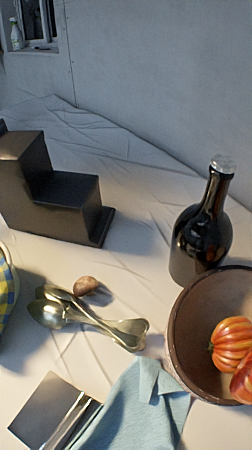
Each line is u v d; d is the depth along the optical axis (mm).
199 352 367
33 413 312
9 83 1513
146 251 506
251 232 514
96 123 816
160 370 357
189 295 375
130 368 363
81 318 396
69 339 401
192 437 284
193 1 316
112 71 659
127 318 424
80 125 825
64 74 875
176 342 364
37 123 871
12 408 317
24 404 323
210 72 425
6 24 1042
